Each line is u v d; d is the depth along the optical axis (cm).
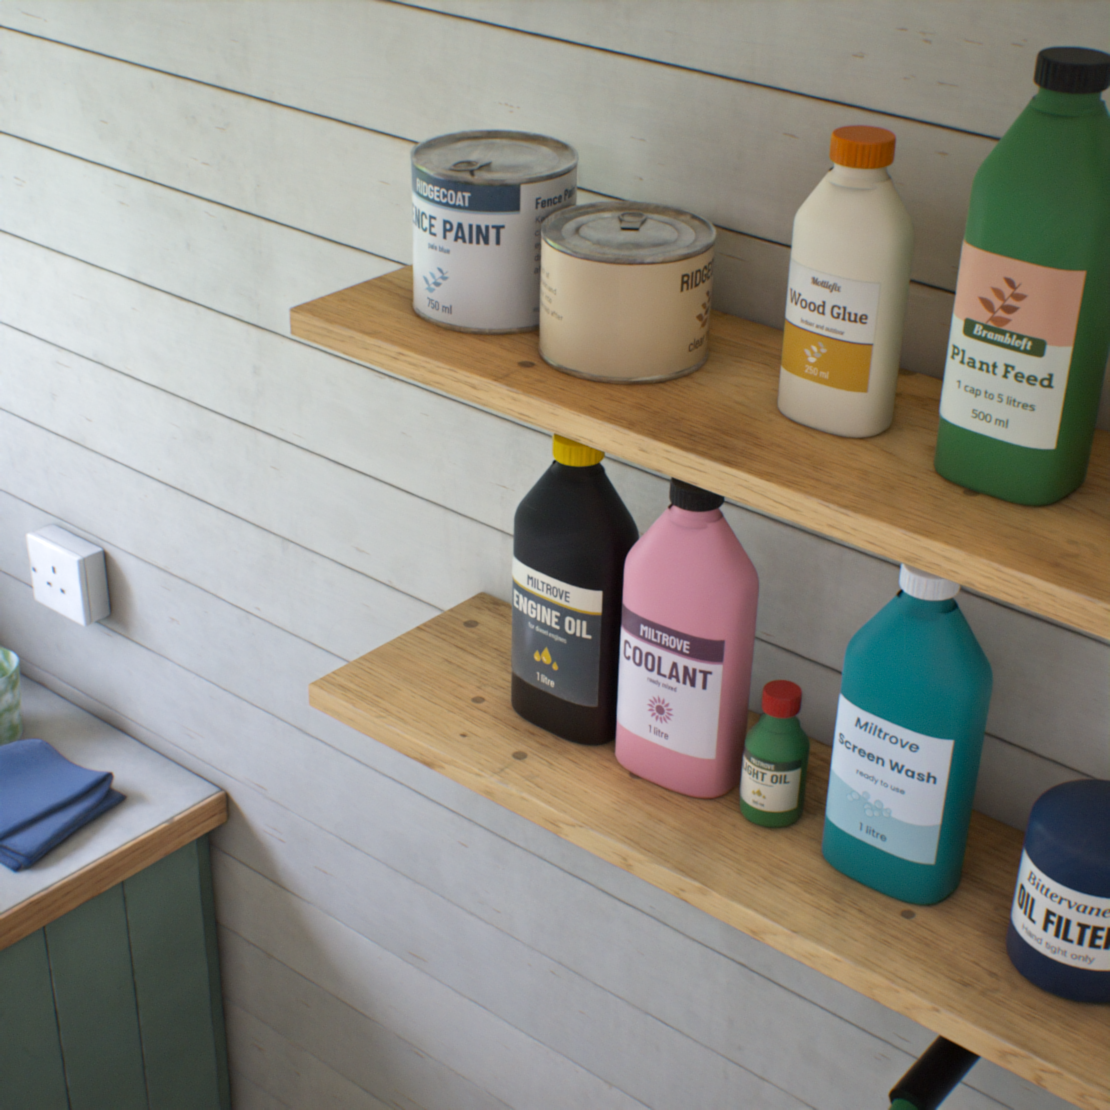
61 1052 202.9
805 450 117.6
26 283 193.3
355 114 153.8
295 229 164.0
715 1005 167.0
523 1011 185.8
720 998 166.2
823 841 133.7
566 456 135.9
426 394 161.0
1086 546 107.6
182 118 167.8
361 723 149.8
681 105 132.8
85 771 204.2
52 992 198.3
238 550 187.2
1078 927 118.8
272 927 210.2
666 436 119.0
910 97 121.1
